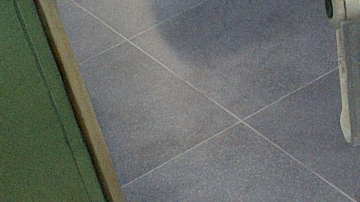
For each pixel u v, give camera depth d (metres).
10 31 1.433
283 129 2.104
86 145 1.610
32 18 1.444
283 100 2.201
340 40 0.330
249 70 2.350
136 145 2.192
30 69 1.476
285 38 2.440
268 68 2.336
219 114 2.217
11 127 1.496
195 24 2.625
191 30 2.601
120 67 2.522
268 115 2.165
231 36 2.518
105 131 2.275
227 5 2.675
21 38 1.448
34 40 1.459
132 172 2.106
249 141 2.097
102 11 2.839
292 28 2.475
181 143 2.154
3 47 1.438
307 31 2.443
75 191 1.603
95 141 1.570
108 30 2.723
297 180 1.942
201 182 2.014
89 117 1.546
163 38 2.601
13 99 1.478
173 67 2.454
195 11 2.691
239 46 2.463
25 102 1.491
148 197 2.015
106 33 2.710
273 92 2.240
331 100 2.154
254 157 2.043
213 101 2.270
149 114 2.291
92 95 2.434
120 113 2.327
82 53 2.643
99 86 2.464
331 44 2.360
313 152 2.008
